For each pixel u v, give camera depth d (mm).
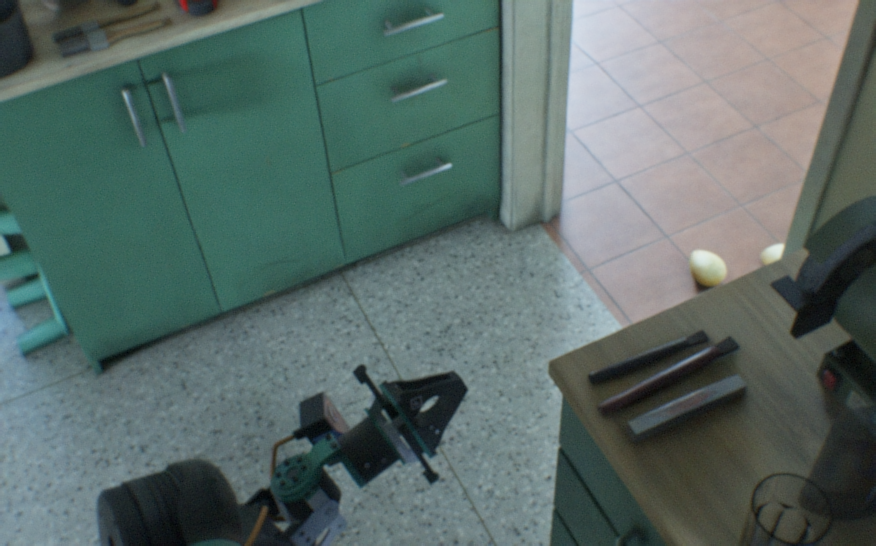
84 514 2109
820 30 3186
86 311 2188
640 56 3132
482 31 2167
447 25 2110
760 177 2723
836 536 1058
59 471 2186
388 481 2130
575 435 1307
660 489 1109
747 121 2889
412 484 2122
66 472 2183
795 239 1471
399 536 2040
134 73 1845
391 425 968
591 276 2504
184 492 753
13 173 1868
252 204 2200
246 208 2200
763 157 2779
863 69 1220
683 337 1254
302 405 1046
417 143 2306
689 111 2933
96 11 1889
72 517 2105
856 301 1096
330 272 2556
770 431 1153
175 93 1868
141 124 1927
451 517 2064
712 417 1170
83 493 2144
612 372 1209
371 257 2588
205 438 2228
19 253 2248
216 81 1940
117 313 2235
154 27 1826
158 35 1820
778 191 2682
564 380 1219
